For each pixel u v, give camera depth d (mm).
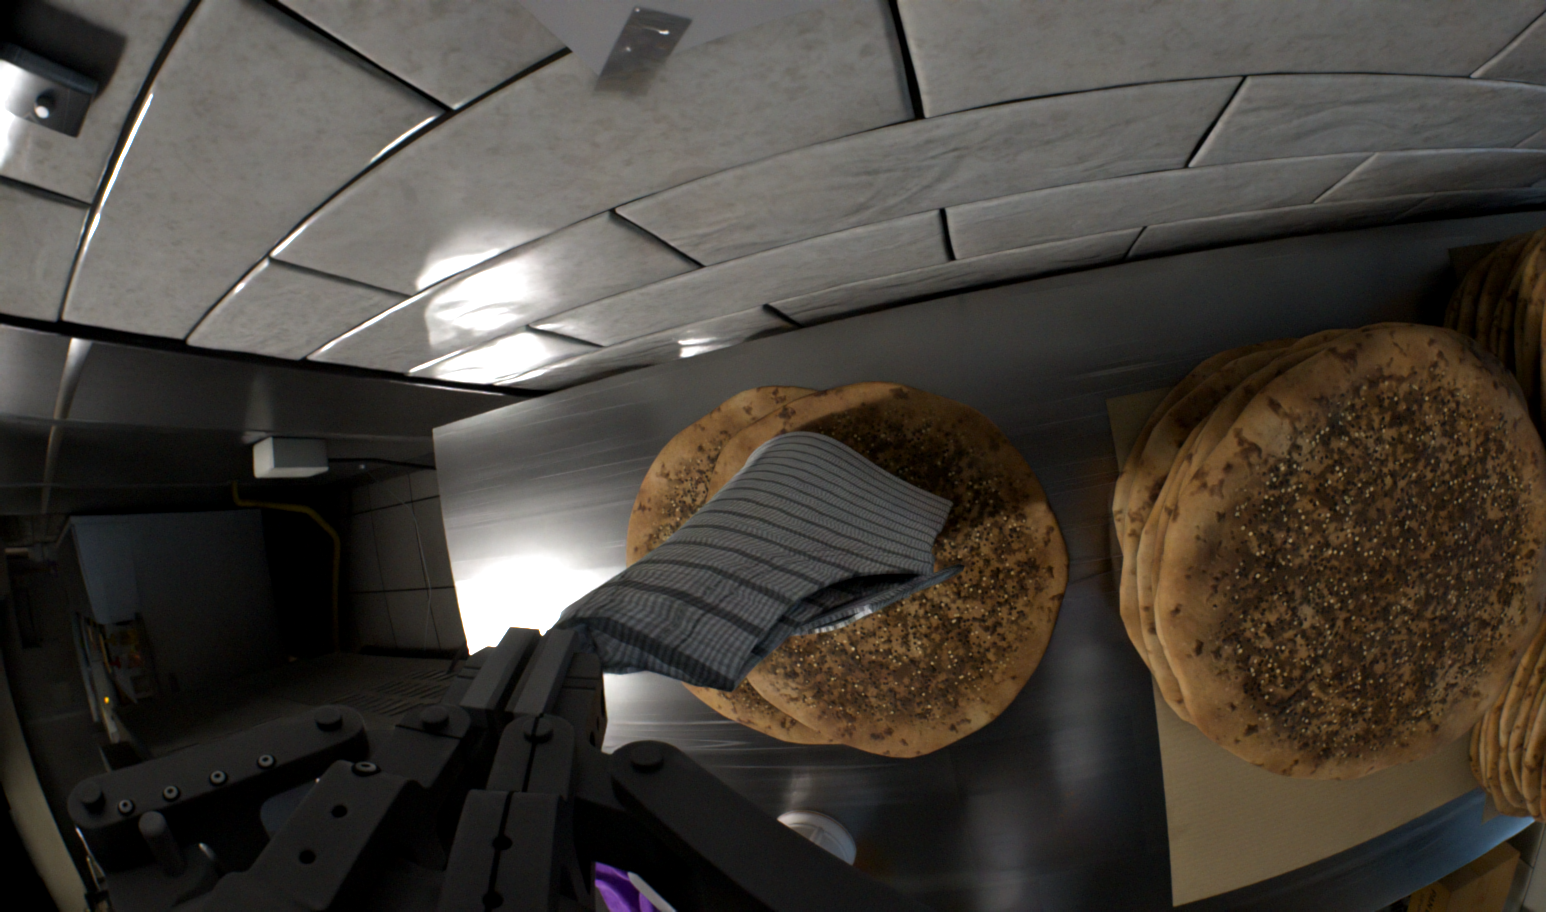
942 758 466
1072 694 461
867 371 491
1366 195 406
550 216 230
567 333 398
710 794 68
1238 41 197
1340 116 266
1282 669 307
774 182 262
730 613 147
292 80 89
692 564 163
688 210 267
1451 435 293
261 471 709
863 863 464
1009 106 237
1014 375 481
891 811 466
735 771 479
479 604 511
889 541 273
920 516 359
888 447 455
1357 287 461
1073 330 480
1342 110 258
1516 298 360
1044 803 456
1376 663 302
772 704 468
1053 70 211
